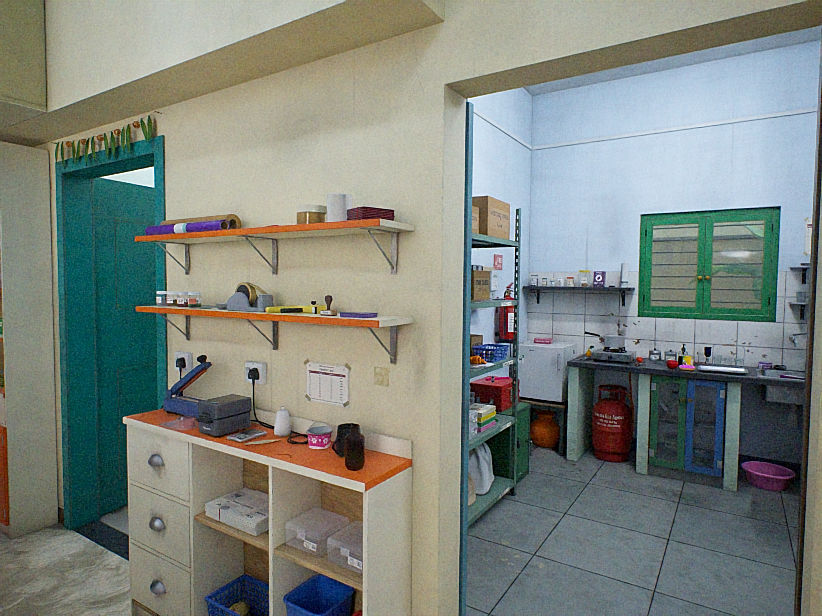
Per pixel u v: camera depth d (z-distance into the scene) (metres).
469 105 1.733
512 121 4.542
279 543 1.746
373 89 1.730
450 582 1.737
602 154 4.612
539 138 4.918
